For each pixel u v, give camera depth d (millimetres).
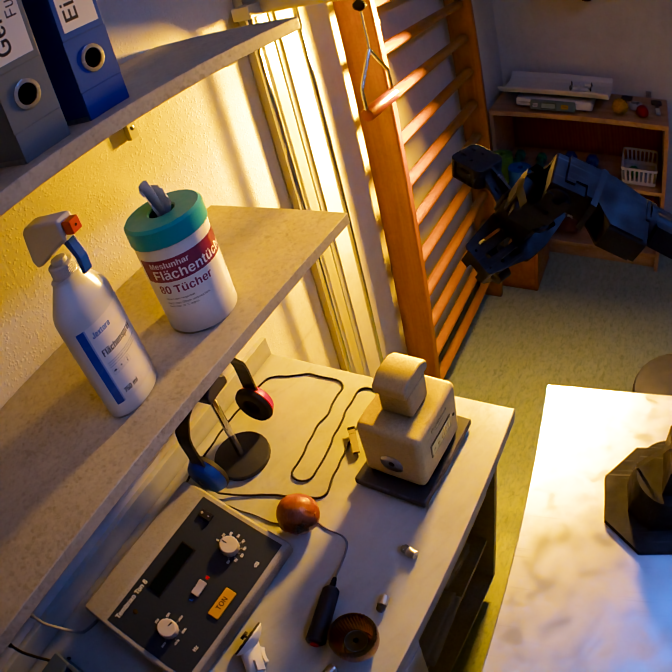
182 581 838
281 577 888
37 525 563
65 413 707
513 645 679
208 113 1045
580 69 2466
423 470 912
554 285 2671
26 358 789
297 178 1230
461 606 1498
